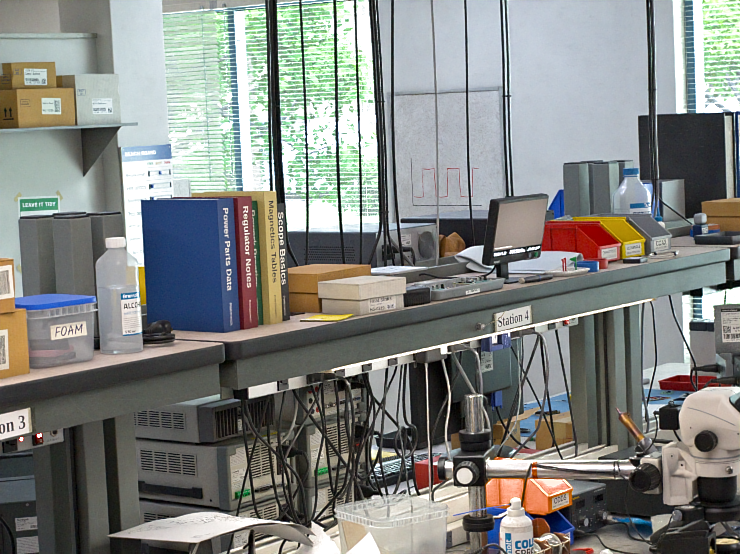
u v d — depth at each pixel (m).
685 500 3.647
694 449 3.617
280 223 3.433
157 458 4.094
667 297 8.043
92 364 2.964
